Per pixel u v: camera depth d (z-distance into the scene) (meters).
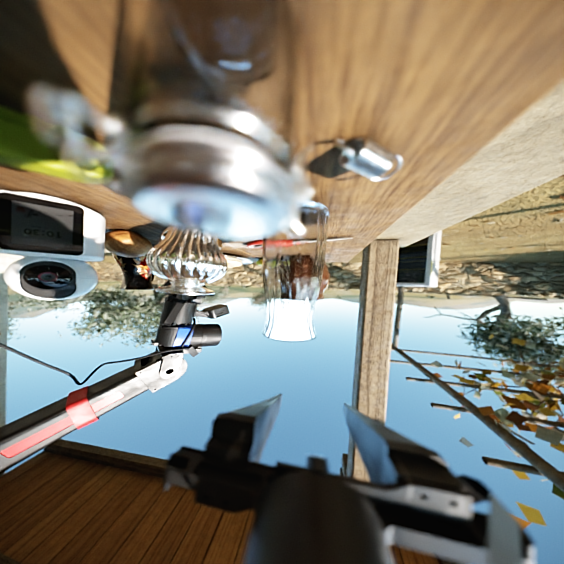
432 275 1.905
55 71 0.081
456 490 0.086
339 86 0.083
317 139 0.114
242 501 0.096
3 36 0.070
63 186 0.183
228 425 0.120
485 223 1.843
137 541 0.965
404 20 0.062
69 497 1.209
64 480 1.329
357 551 0.063
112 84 0.086
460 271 4.478
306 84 0.083
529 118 0.223
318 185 0.166
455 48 0.069
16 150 0.107
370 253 0.800
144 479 1.294
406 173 0.145
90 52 0.074
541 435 1.420
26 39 0.070
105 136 0.117
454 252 3.293
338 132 0.108
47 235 0.201
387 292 0.785
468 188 0.379
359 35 0.066
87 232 0.220
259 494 0.093
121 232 0.315
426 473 0.093
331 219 0.249
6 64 0.079
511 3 0.058
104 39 0.070
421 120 0.099
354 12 0.061
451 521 0.086
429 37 0.066
